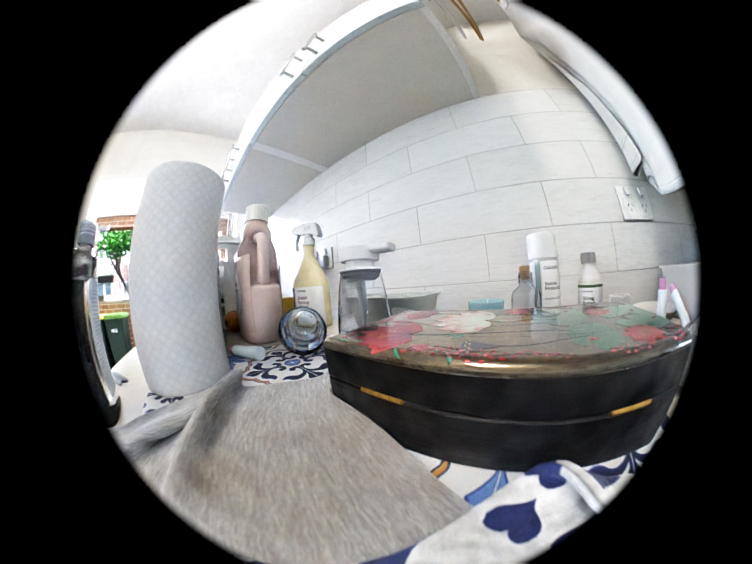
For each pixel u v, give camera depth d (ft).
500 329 0.276
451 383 0.200
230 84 1.631
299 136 1.427
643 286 0.421
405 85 0.953
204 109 1.879
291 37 1.052
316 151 1.739
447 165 1.265
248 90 2.145
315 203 2.279
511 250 1.061
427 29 0.372
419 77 0.858
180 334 0.316
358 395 0.298
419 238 1.453
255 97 2.496
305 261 1.434
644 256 0.402
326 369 0.621
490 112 0.972
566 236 0.824
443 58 0.632
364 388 0.287
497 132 0.986
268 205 2.808
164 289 0.283
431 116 1.279
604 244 0.645
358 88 0.962
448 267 1.329
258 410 0.327
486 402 0.174
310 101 1.010
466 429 0.186
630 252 0.498
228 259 1.276
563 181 0.773
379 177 1.653
